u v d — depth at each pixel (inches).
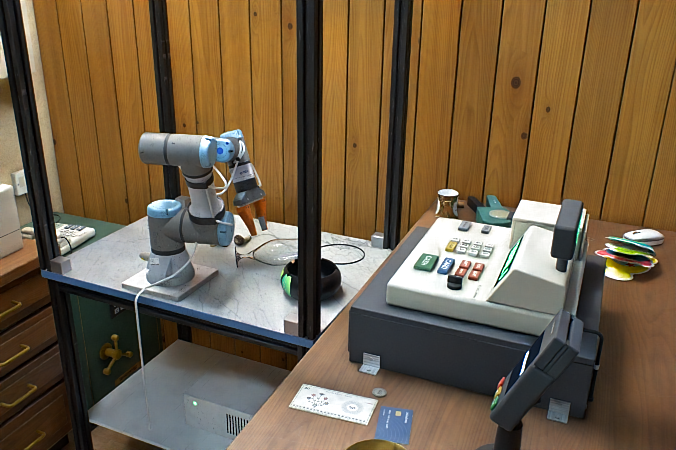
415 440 41.36
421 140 81.24
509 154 77.69
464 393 45.84
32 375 80.70
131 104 96.23
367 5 78.05
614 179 74.15
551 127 74.82
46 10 96.26
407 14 69.90
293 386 46.25
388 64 79.53
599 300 48.93
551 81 73.14
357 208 87.89
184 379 90.98
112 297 71.41
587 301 48.76
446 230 56.05
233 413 78.26
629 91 70.49
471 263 50.22
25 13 91.50
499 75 75.04
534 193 78.15
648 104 70.22
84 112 100.12
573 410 43.56
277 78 85.81
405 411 43.85
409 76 79.06
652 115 70.44
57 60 98.66
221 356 96.24
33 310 79.31
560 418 43.43
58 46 97.69
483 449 40.22
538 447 40.97
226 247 80.42
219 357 95.99
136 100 95.64
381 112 82.02
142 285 69.74
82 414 82.24
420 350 46.50
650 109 70.31
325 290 66.99
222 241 67.61
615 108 71.59
